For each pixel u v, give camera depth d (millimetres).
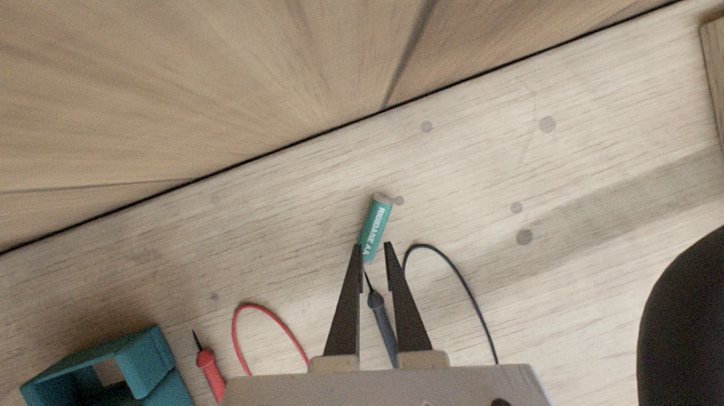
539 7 102
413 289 211
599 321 214
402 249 207
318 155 198
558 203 202
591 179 200
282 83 85
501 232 205
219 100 81
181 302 213
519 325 215
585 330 215
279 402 86
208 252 208
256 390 89
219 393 212
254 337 217
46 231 197
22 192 98
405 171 200
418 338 120
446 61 130
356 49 80
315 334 216
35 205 120
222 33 51
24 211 124
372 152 198
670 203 202
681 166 198
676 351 123
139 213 205
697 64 189
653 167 198
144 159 111
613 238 205
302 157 199
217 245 207
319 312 214
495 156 198
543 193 201
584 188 200
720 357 117
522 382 82
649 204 202
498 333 215
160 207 204
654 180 199
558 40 181
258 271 210
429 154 198
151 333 207
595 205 202
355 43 76
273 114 114
